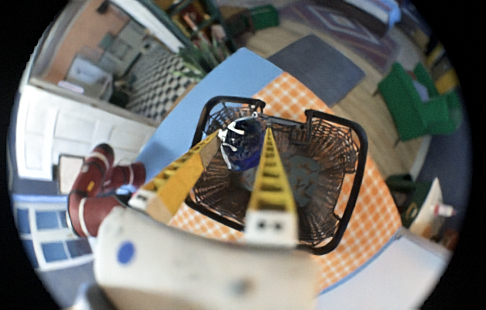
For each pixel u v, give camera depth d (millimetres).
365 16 683
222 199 403
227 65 624
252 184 508
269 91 538
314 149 380
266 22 1358
